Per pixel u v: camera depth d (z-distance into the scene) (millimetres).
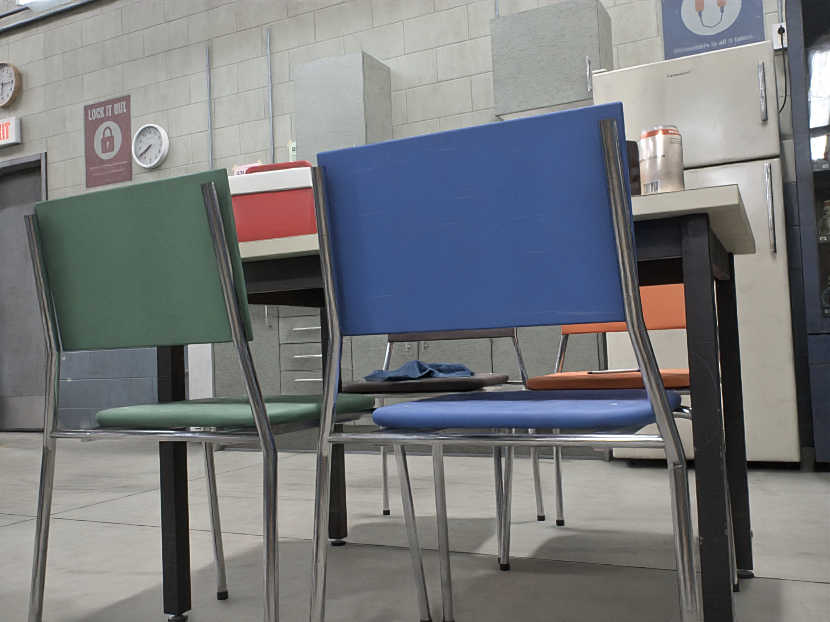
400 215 1021
